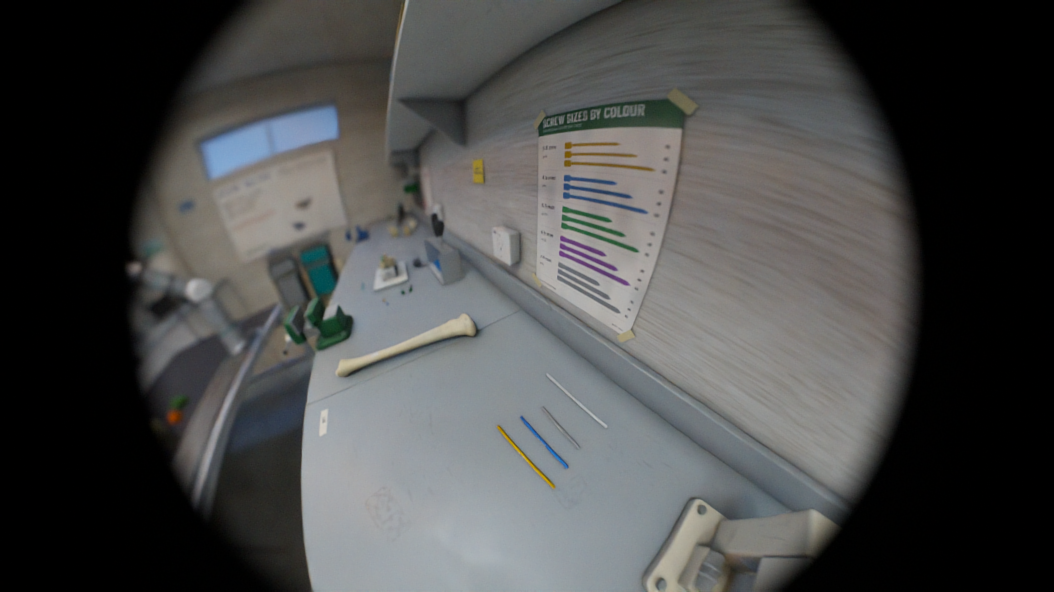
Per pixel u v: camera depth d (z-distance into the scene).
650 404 0.286
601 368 0.373
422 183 1.297
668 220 0.207
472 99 0.438
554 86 0.244
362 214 1.924
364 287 0.673
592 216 0.300
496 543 0.129
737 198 0.129
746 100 0.078
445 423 0.284
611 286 0.316
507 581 0.086
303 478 0.127
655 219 0.219
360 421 0.253
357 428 0.240
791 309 0.102
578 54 0.184
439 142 0.757
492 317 0.539
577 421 0.291
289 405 0.788
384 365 0.376
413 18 0.114
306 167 1.229
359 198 1.819
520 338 0.472
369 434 0.237
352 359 0.341
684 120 0.139
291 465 0.469
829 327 0.064
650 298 0.264
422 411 0.297
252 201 0.909
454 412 0.304
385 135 1.673
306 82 0.779
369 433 0.238
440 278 0.720
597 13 0.125
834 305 0.060
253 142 0.710
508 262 0.508
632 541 0.114
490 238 0.632
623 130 0.200
